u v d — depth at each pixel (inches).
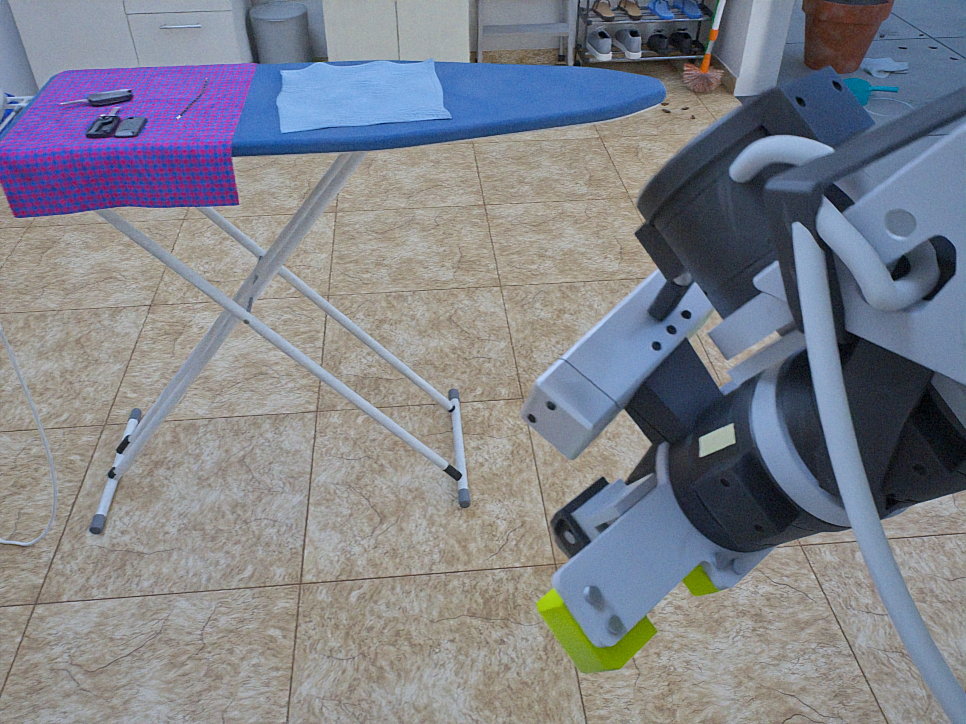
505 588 66.60
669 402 11.21
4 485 75.77
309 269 104.14
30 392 85.96
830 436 7.19
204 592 66.52
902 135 7.45
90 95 55.83
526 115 54.03
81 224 113.66
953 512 72.46
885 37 173.02
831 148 7.61
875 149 7.29
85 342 92.61
